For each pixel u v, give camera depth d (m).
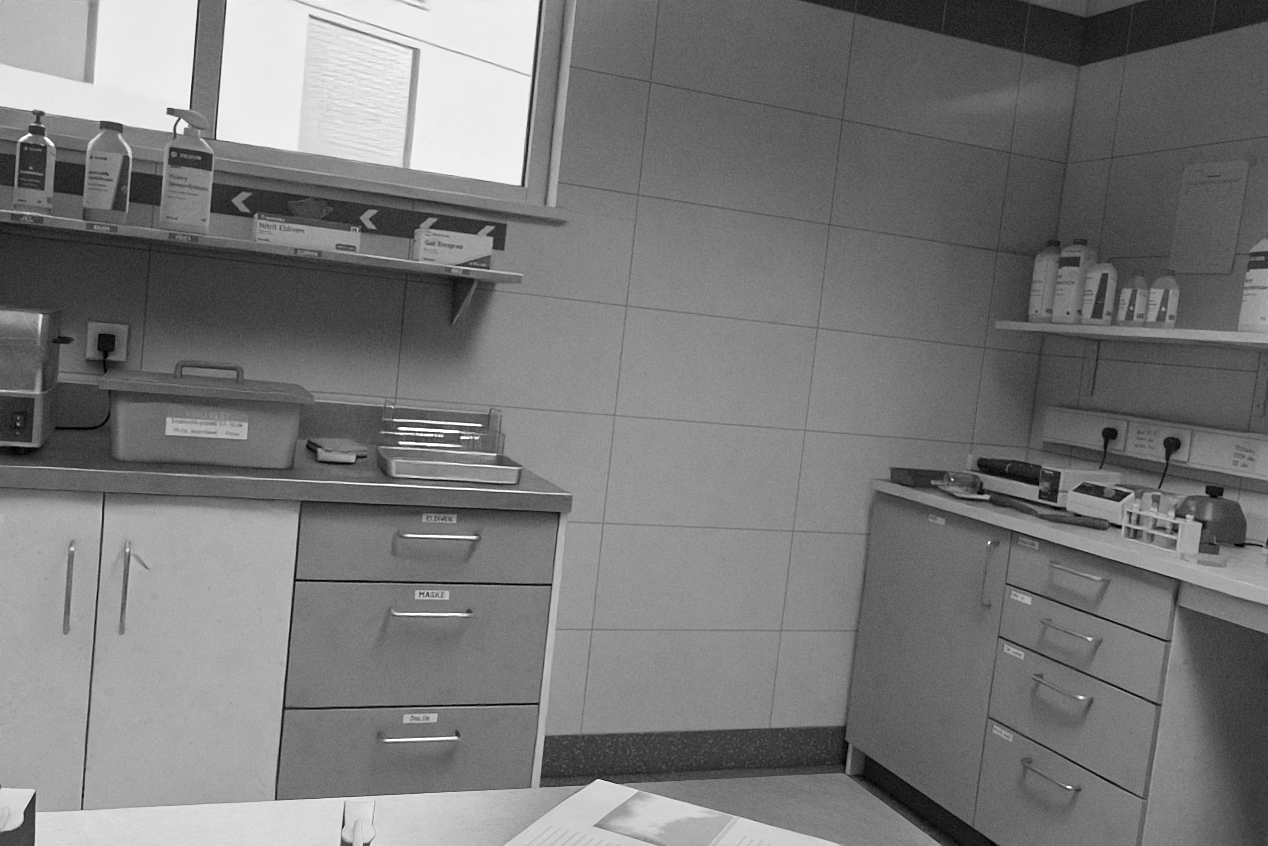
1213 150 3.082
